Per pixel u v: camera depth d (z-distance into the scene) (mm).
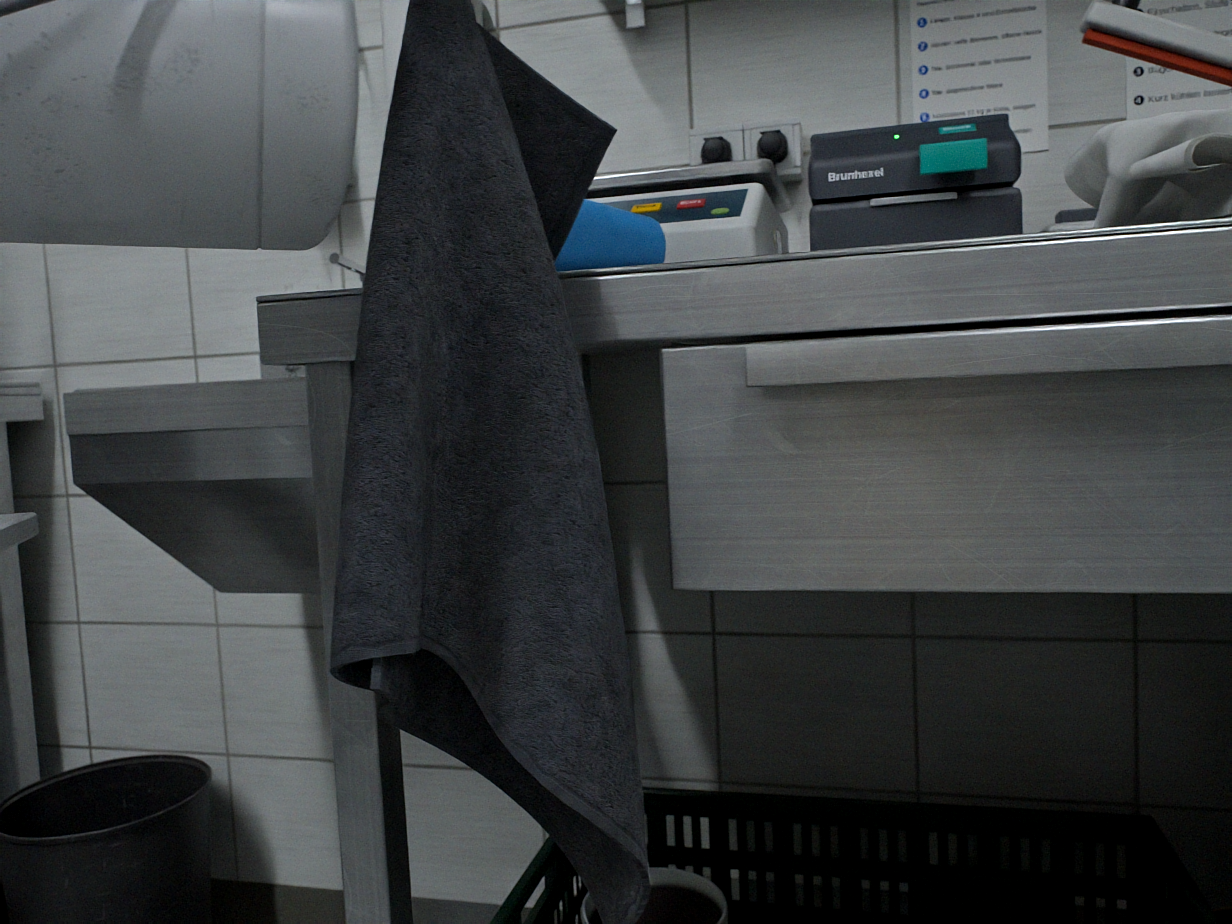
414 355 479
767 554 565
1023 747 1177
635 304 565
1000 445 528
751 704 1256
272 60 382
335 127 404
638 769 522
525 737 491
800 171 1139
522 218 512
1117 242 500
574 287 574
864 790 1229
